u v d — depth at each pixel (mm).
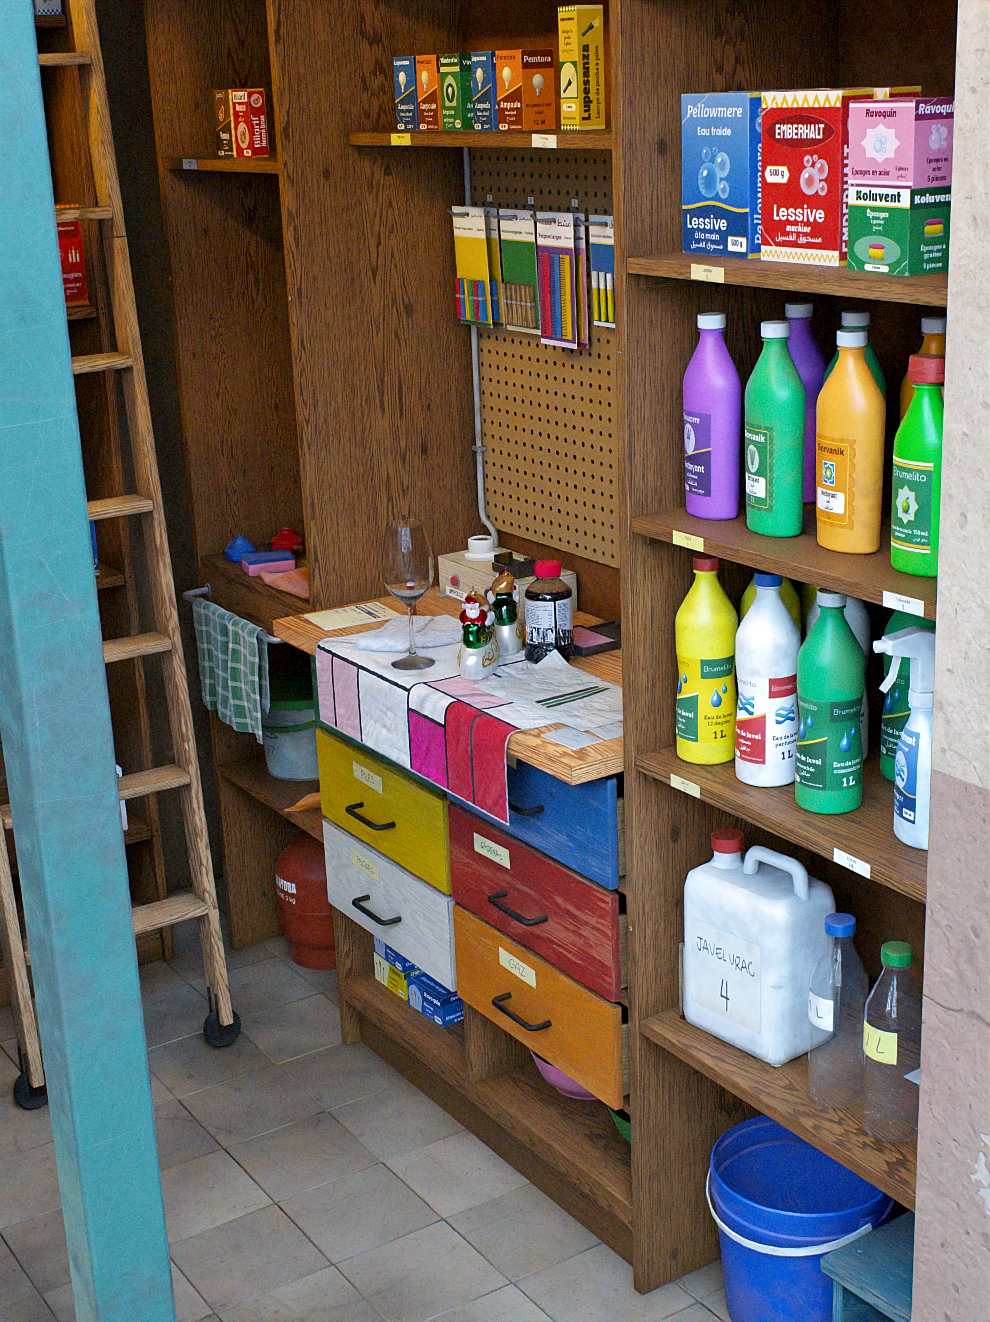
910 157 1910
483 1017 3038
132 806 3823
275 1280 2804
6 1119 3275
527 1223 2916
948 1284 1921
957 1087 1849
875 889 2643
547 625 2831
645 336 2314
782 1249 2506
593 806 2544
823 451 2135
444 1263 2827
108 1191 1087
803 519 2319
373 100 3041
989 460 1648
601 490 3008
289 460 3674
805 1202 2763
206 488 3590
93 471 3620
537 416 3124
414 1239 2888
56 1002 1044
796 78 2348
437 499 3294
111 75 3661
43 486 963
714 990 2508
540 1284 2768
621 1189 2753
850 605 2345
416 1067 3304
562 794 2607
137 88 3696
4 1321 2735
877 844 2159
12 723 1007
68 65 3311
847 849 2149
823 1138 2290
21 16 900
